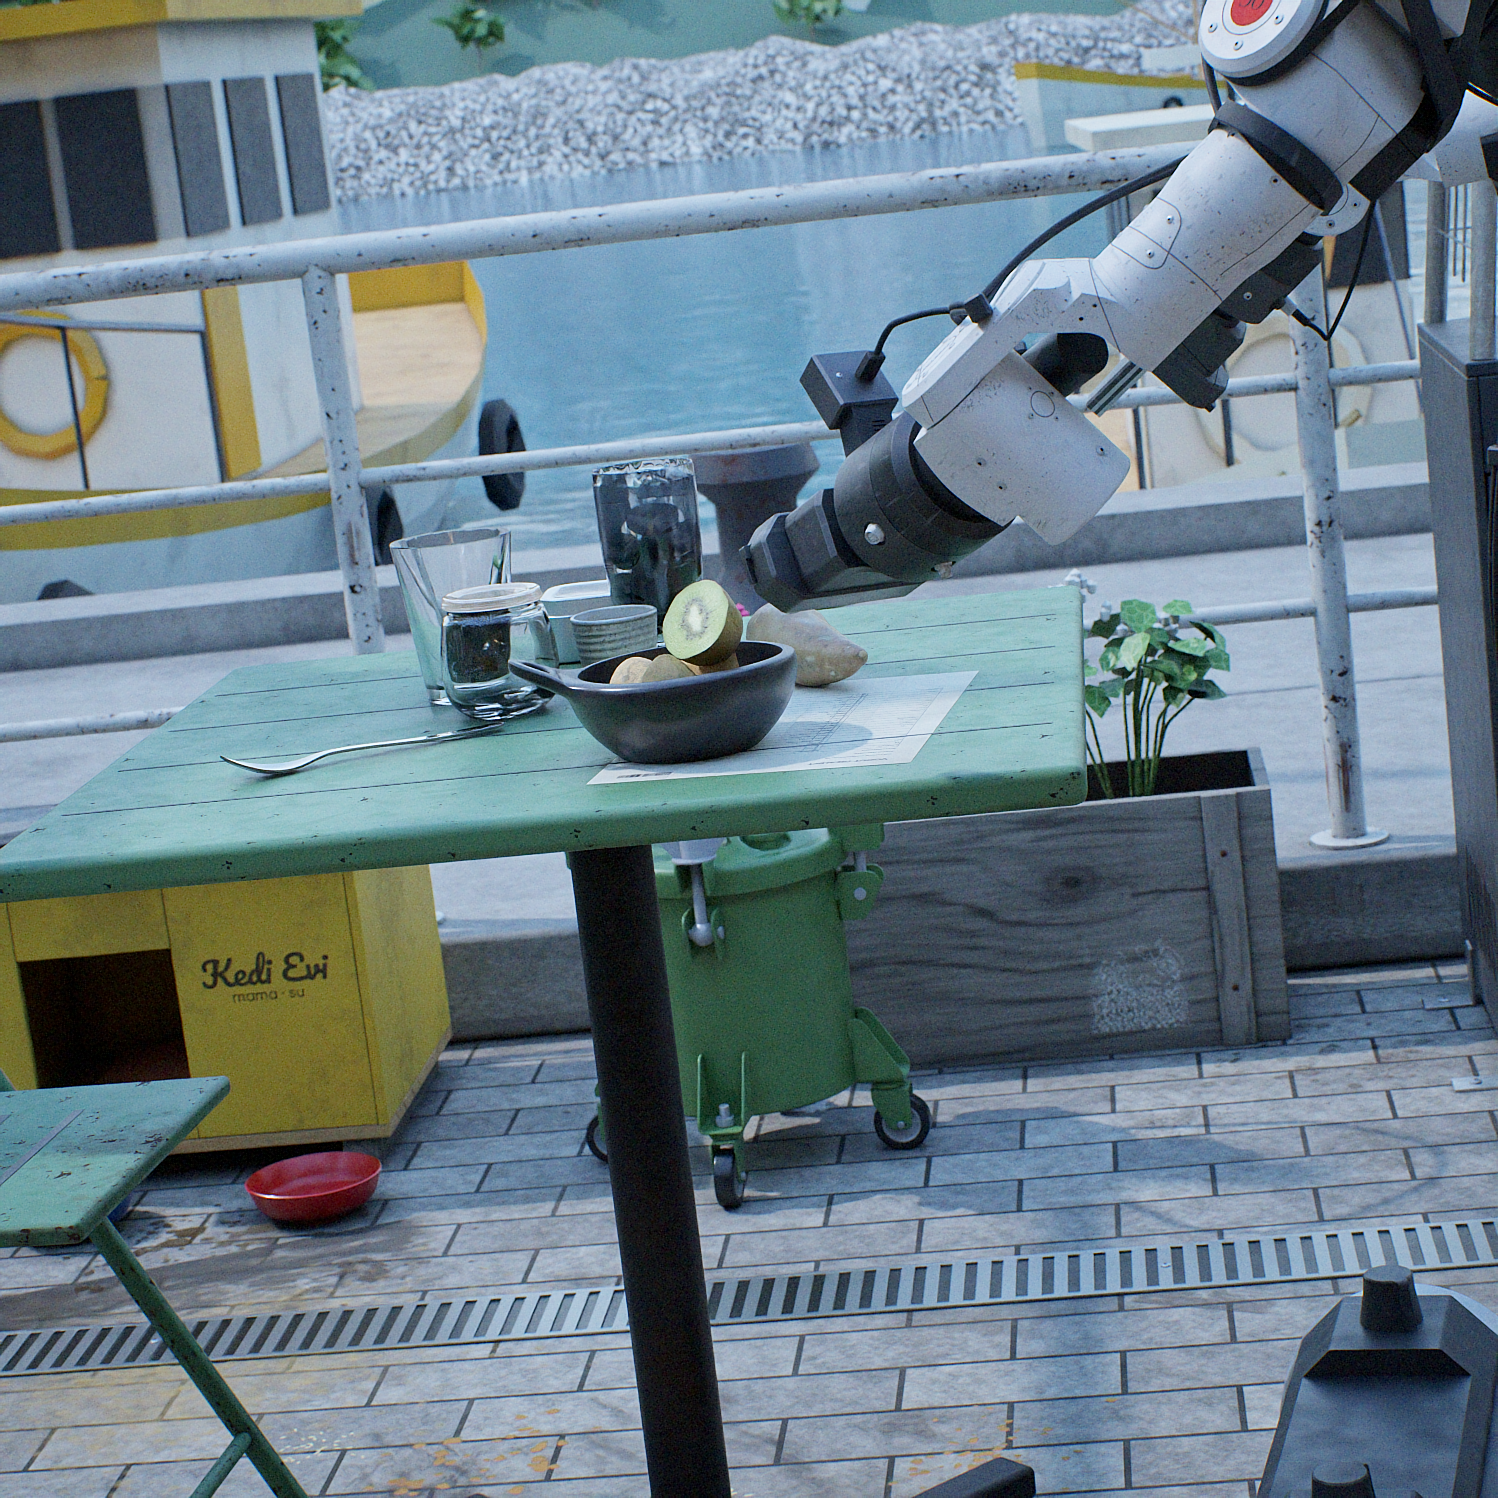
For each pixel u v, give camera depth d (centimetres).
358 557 429.7
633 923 244.3
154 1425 317.2
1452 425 365.2
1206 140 181.4
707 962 360.0
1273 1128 365.1
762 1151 377.4
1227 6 179.7
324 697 261.5
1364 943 421.3
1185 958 394.9
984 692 232.8
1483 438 348.2
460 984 432.7
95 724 438.2
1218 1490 276.8
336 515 429.3
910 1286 329.8
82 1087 266.4
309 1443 308.6
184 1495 300.0
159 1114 256.3
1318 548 419.0
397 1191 378.1
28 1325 347.9
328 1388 321.6
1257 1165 353.9
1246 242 180.2
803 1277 335.6
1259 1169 352.6
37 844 218.5
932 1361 311.2
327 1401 318.4
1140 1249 332.5
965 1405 300.3
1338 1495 216.4
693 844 353.4
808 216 416.3
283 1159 394.5
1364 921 420.7
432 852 210.8
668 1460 252.3
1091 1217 344.2
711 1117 363.2
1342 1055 387.5
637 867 244.0
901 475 190.5
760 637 243.9
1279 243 181.1
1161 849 392.5
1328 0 175.9
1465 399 349.5
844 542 197.6
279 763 234.3
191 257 424.4
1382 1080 376.9
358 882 380.7
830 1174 366.9
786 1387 309.1
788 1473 290.1
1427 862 418.5
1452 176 242.7
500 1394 315.3
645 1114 246.9
